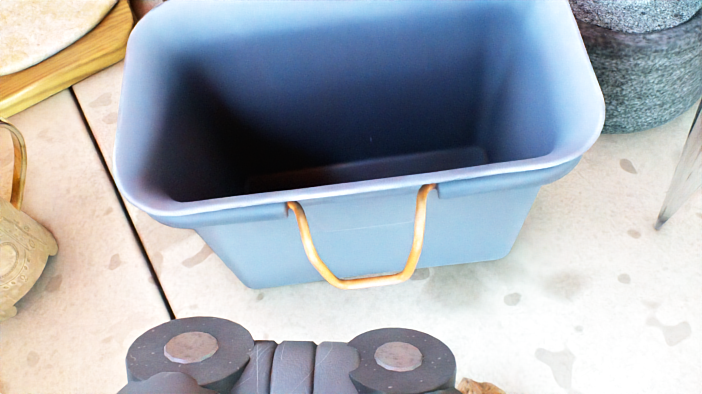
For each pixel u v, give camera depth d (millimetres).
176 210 267
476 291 383
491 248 369
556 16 303
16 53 493
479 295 381
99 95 496
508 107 364
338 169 432
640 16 375
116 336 394
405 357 112
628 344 358
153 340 114
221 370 106
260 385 106
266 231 325
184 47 340
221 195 375
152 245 423
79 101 498
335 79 368
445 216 328
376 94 380
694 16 372
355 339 117
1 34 508
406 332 120
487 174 259
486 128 410
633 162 415
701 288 369
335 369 108
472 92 386
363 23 339
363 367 109
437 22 340
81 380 382
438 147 427
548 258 388
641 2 378
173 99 331
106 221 437
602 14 380
